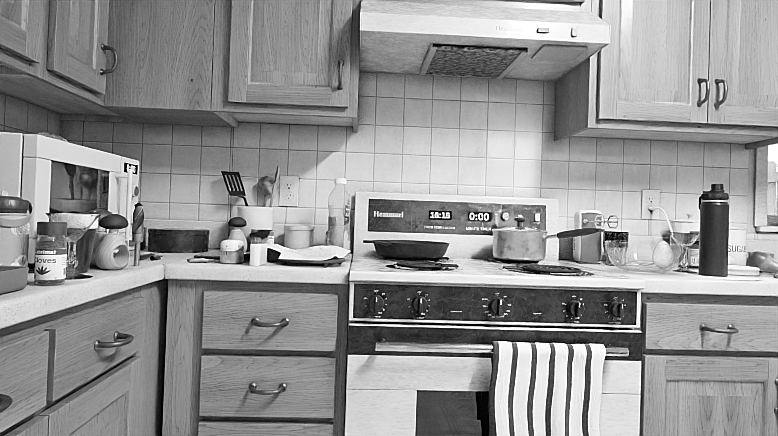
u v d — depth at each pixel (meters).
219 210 1.913
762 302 1.389
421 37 1.562
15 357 0.742
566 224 1.979
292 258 1.373
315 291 1.330
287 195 1.919
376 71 1.939
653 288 1.349
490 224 1.880
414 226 1.864
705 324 1.357
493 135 1.968
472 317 1.302
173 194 1.905
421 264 1.411
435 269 1.488
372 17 1.511
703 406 1.358
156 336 1.314
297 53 1.619
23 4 1.193
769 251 2.004
